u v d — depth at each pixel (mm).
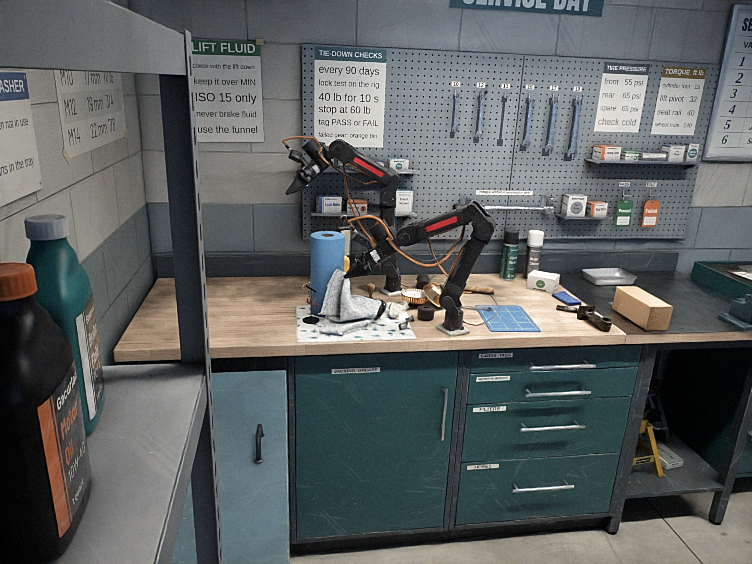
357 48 2153
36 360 417
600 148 2367
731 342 2107
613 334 1963
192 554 1025
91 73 1610
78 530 482
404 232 1852
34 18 242
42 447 420
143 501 518
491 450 2090
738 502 2532
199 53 2097
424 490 2102
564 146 2403
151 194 2234
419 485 2091
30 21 238
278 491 1190
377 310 1921
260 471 1249
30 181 1199
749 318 2054
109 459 572
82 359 578
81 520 493
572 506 2238
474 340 1885
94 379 611
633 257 2632
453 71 2235
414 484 2086
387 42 2188
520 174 2413
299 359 1854
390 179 2106
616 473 2221
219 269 2351
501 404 2032
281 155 2262
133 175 2052
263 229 2346
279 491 1190
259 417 1447
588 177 2465
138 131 2133
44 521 433
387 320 1997
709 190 2604
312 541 2098
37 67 245
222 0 2057
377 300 1960
